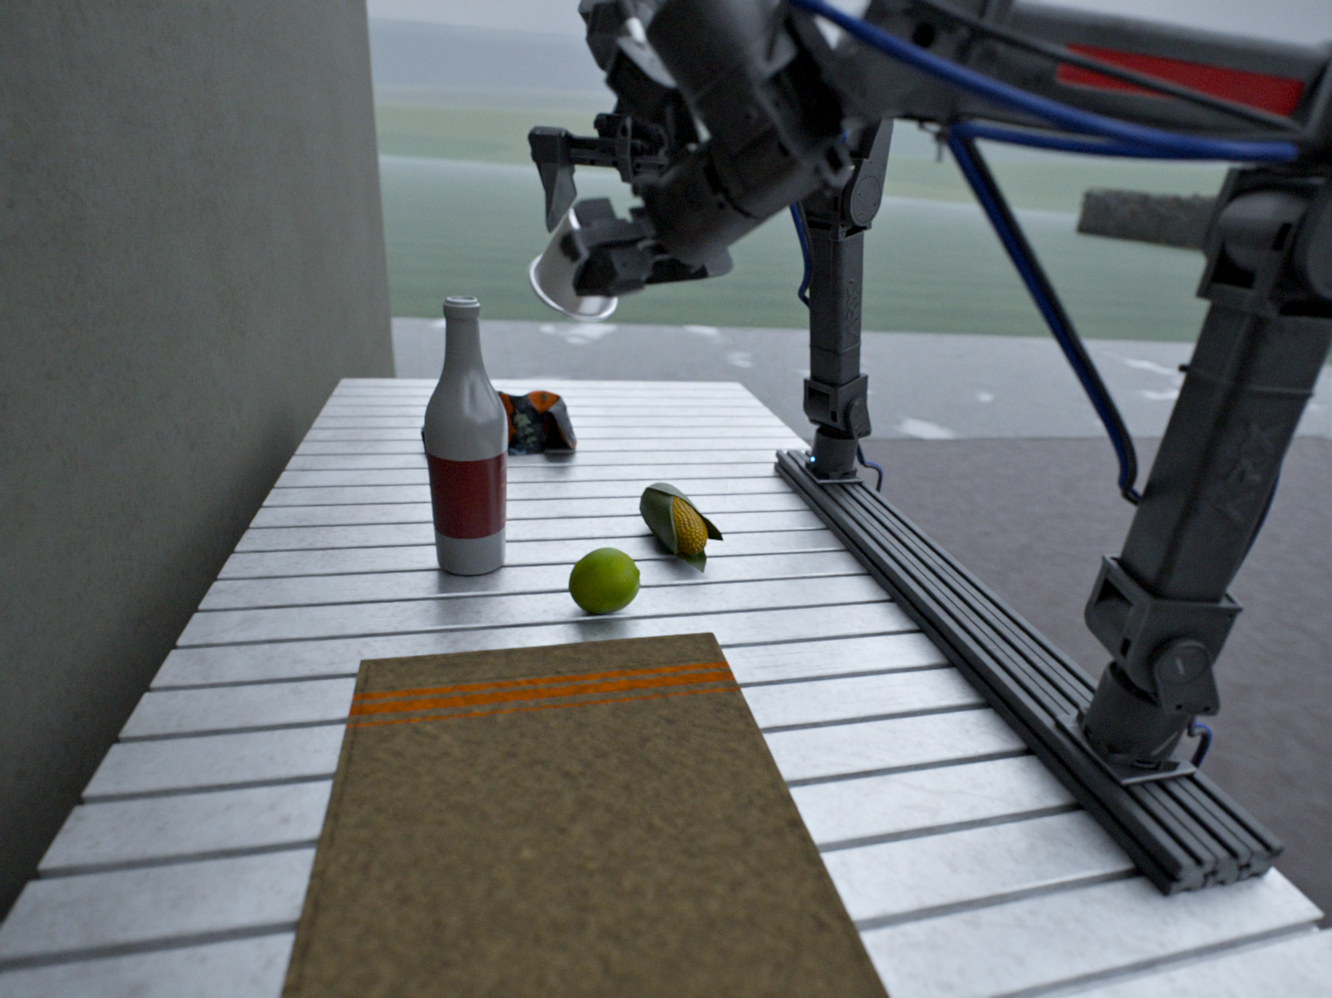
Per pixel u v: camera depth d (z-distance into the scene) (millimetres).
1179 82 346
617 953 407
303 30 1515
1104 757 530
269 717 557
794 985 398
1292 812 1523
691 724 582
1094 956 429
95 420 674
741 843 481
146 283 784
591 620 717
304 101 1513
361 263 2177
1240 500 435
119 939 394
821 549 887
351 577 747
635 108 419
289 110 1392
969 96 346
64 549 618
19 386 563
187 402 885
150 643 770
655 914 430
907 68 336
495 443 716
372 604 706
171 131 855
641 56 410
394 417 1199
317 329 1585
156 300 807
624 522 911
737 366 4717
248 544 791
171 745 524
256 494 1139
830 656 686
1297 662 2052
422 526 860
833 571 837
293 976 381
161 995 370
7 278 552
